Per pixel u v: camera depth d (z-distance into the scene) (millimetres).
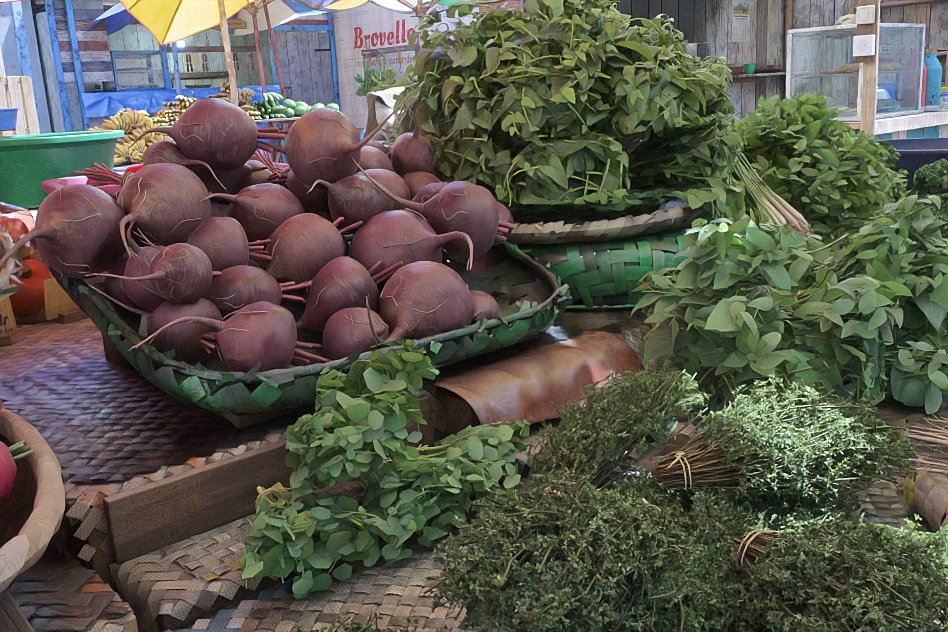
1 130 5521
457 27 1291
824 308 938
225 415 849
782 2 7281
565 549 551
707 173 1314
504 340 977
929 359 1015
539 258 1263
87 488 733
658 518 599
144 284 875
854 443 741
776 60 7345
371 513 750
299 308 1030
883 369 987
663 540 575
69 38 9973
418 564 740
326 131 1038
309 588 685
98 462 776
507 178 1207
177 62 10641
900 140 2384
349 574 711
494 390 931
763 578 558
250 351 829
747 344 907
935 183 1865
